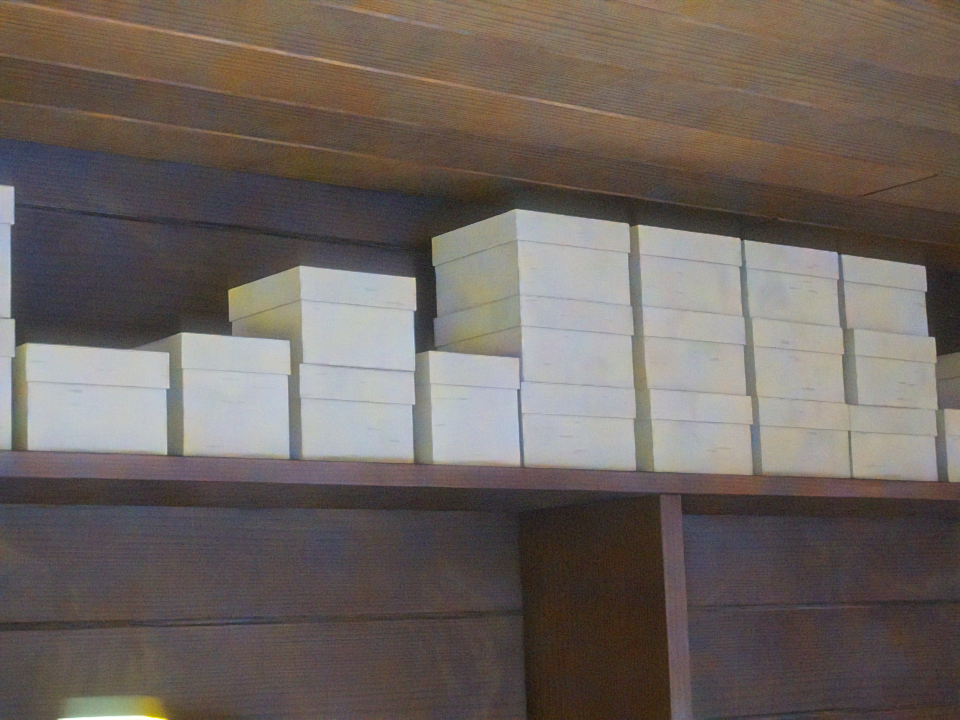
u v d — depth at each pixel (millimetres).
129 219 1895
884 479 2160
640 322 1984
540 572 2103
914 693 2512
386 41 1572
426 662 2037
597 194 2140
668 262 2020
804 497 2087
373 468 1727
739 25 1566
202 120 1783
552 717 2071
